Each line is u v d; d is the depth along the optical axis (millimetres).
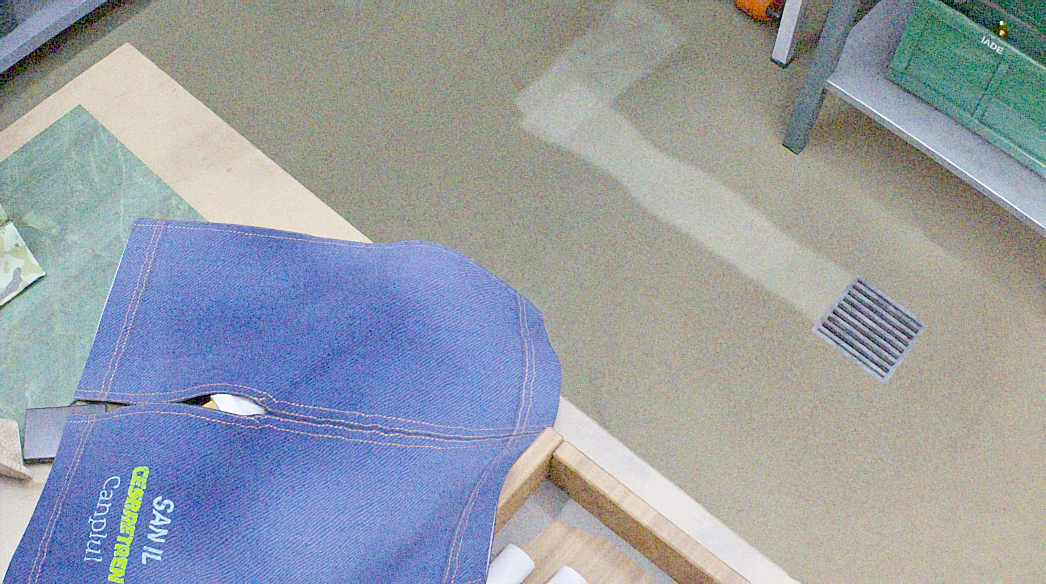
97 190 719
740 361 1650
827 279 1740
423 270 678
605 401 1602
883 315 1710
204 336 652
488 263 1725
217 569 573
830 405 1615
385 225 1755
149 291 674
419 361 654
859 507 1526
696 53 2004
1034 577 1471
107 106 766
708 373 1636
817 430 1591
